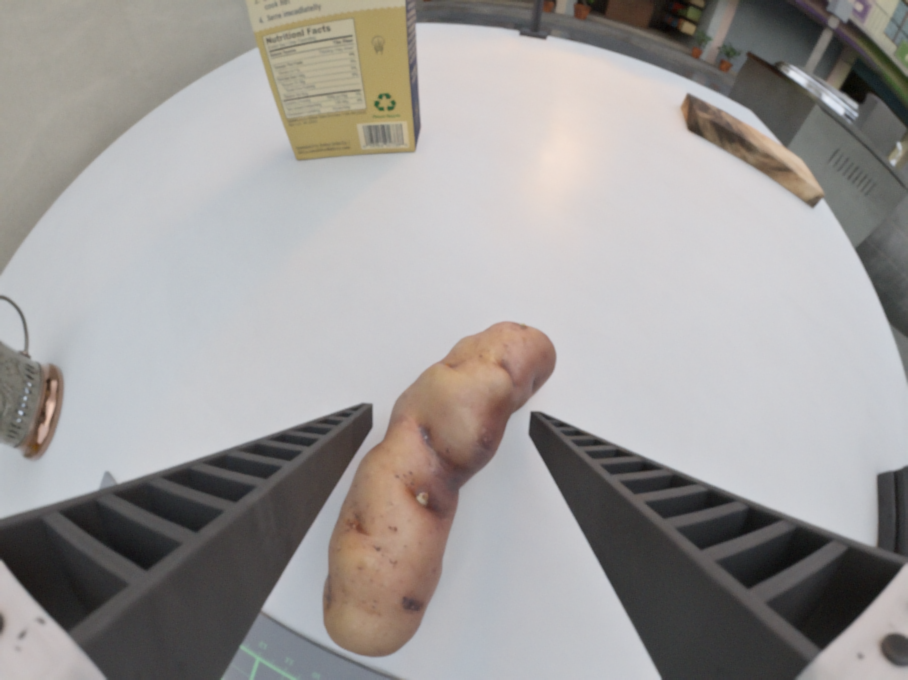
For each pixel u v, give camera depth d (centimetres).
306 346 14.5
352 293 16.0
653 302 16.5
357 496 8.6
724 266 18.4
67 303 15.4
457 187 20.4
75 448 10.4
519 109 27.5
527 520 11.3
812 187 24.4
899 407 12.8
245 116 28.5
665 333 15.5
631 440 12.8
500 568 10.4
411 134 21.0
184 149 25.8
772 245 20.5
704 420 13.2
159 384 13.0
